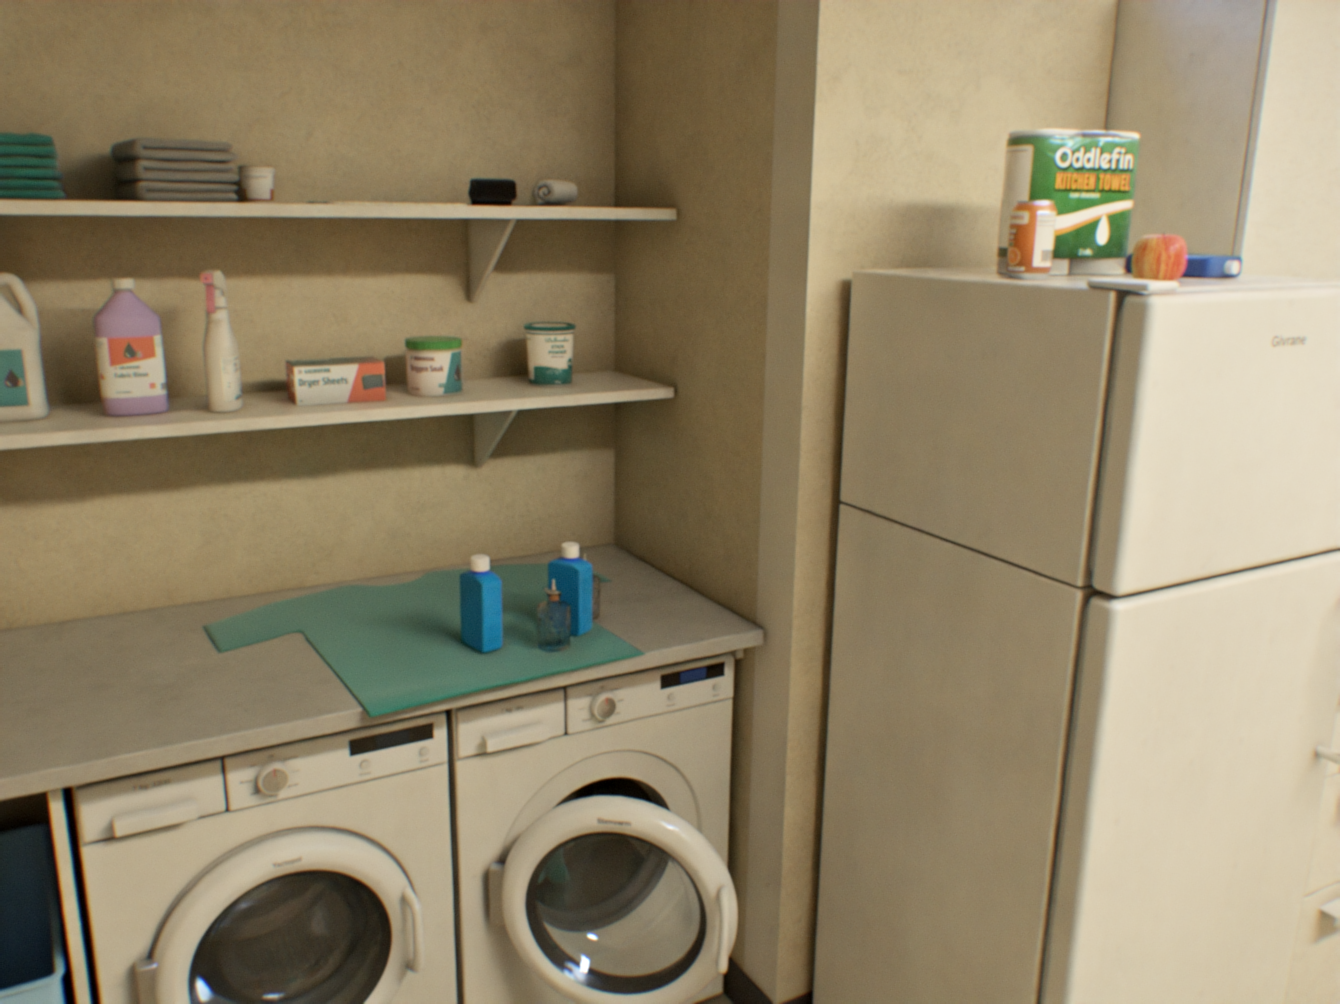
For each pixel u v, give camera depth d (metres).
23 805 2.246
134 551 2.238
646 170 2.420
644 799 2.576
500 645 2.066
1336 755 1.862
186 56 2.086
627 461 2.656
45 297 2.064
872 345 1.937
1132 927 1.745
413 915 1.969
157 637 2.121
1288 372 1.615
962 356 1.751
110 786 1.749
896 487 1.923
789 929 2.306
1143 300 1.456
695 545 2.415
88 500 2.176
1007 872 1.792
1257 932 1.934
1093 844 1.647
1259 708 1.778
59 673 1.952
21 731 1.736
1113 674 1.579
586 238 2.551
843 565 2.079
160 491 2.236
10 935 2.129
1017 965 1.795
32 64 1.974
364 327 2.356
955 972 1.930
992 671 1.771
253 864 1.850
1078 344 1.554
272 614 2.241
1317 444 1.690
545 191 2.298
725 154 2.145
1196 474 1.566
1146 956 1.783
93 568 2.209
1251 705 1.765
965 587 1.803
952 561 1.822
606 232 2.572
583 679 2.022
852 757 2.121
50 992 1.704
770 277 2.060
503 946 2.179
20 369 1.921
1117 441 1.515
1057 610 1.640
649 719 2.224
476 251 2.377
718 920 2.024
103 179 2.066
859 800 2.117
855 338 1.975
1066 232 1.794
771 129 2.006
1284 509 1.687
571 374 2.411
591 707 2.137
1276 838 1.894
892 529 1.945
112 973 1.821
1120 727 1.614
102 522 2.197
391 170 2.310
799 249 1.973
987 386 1.712
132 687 1.899
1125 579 1.543
